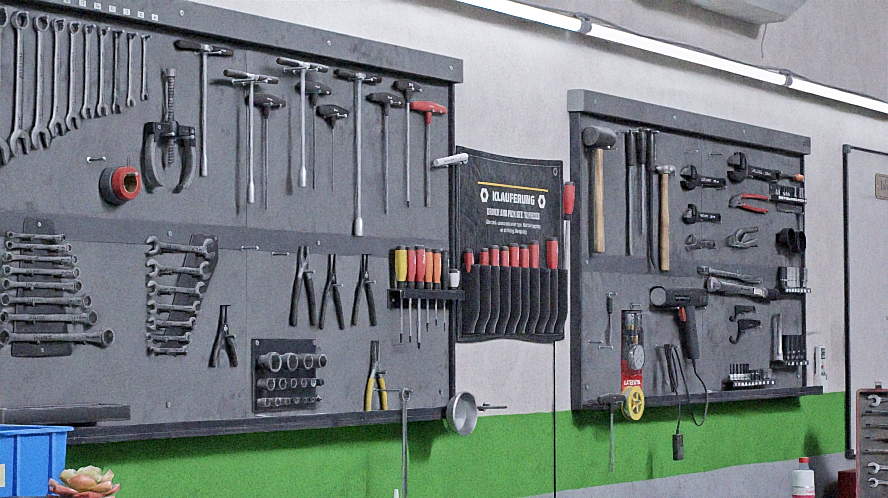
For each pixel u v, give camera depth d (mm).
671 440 5788
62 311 3646
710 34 6088
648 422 5667
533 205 5138
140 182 3773
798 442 6579
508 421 5018
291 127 4253
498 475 4970
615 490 5489
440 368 4720
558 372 5239
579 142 5302
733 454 6146
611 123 5481
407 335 4606
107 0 3733
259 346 4134
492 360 4961
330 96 4376
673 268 5776
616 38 5446
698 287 5917
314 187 4297
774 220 6406
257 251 4143
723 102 6154
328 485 4367
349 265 4419
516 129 5090
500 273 4949
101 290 3741
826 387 6720
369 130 4499
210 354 4006
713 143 6033
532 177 5134
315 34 4285
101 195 3748
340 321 4370
